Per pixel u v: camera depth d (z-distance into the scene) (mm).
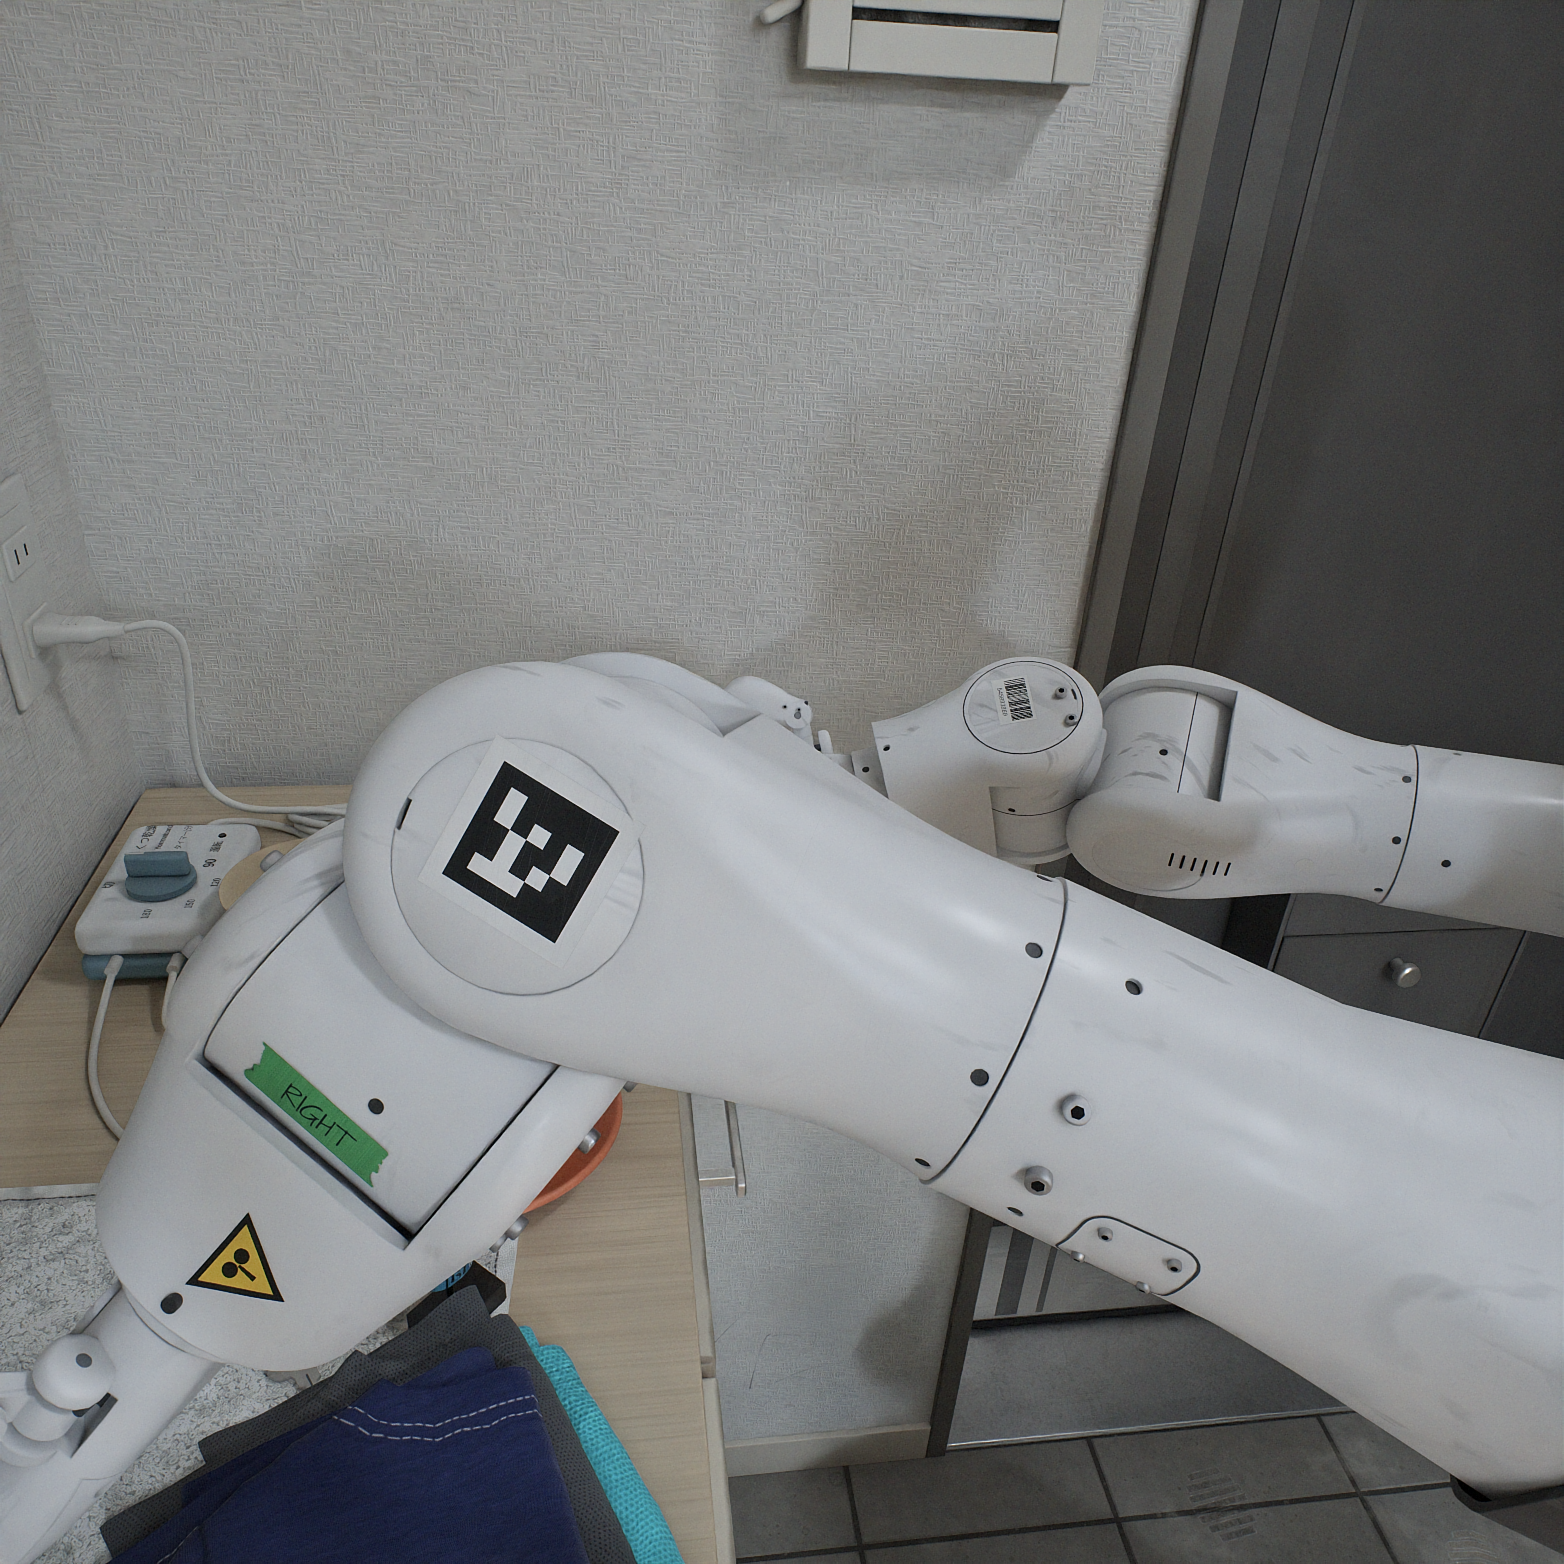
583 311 777
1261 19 881
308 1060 279
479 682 253
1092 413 853
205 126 701
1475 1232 247
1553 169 961
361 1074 279
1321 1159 252
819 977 256
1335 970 1250
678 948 253
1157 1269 265
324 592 847
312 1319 294
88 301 738
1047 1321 1619
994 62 705
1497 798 559
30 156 698
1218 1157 253
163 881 696
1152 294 810
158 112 695
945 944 261
